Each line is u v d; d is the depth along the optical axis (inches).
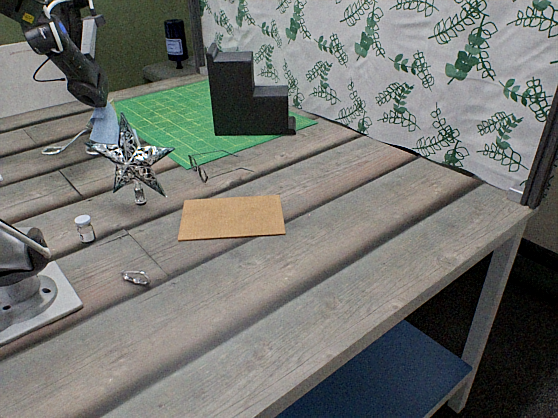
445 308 67.24
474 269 74.37
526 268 68.61
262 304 28.87
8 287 27.02
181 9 100.54
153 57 101.00
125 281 31.04
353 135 50.52
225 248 33.85
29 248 26.21
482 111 39.74
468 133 41.56
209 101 60.71
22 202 40.17
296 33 53.45
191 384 24.05
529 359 59.26
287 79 57.69
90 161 46.69
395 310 28.15
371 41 45.49
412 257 32.43
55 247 34.49
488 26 36.70
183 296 29.66
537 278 67.38
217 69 46.84
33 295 28.30
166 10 98.51
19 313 27.44
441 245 33.51
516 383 56.31
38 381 24.44
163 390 23.78
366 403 44.52
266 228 35.60
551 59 33.37
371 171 43.38
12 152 49.01
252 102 48.73
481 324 44.83
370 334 27.09
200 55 70.94
